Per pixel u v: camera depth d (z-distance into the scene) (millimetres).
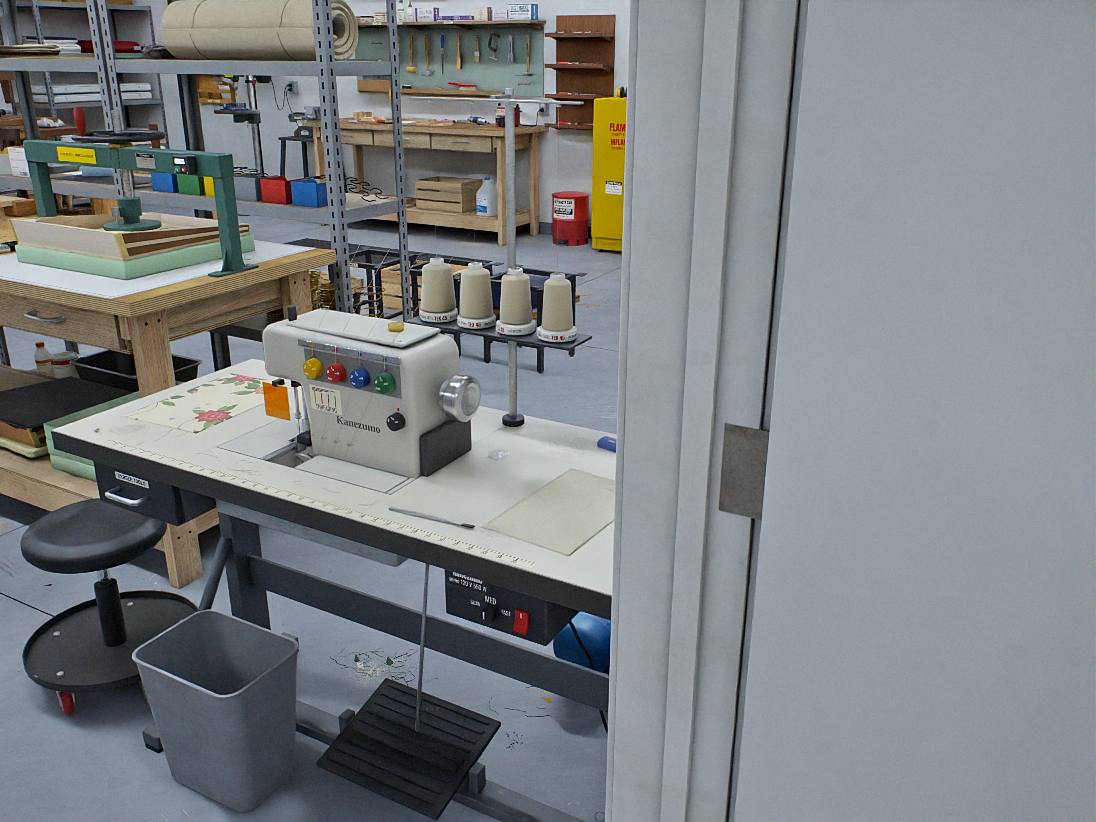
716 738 1107
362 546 1599
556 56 7381
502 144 7174
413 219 7769
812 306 833
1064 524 805
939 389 811
